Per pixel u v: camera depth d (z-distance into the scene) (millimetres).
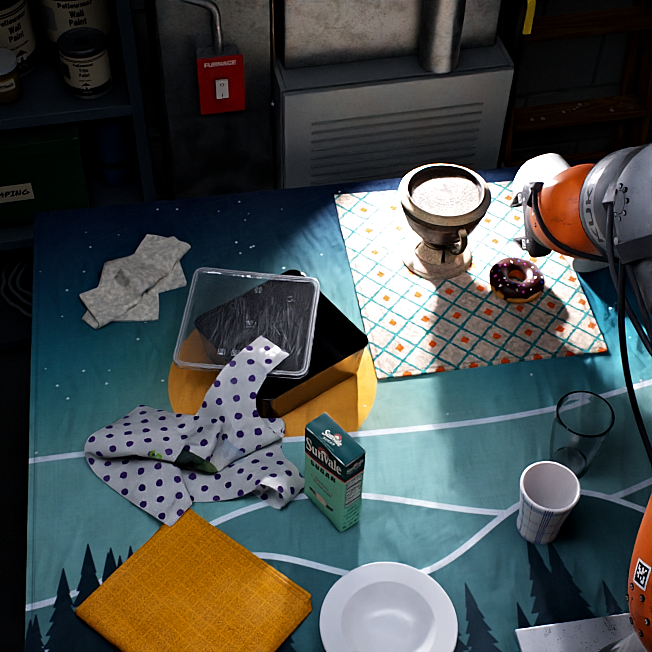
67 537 1580
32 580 1533
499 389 1771
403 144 2227
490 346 1827
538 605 1516
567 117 2903
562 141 3314
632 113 2922
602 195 1242
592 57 3089
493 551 1572
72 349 1818
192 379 1778
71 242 1988
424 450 1689
